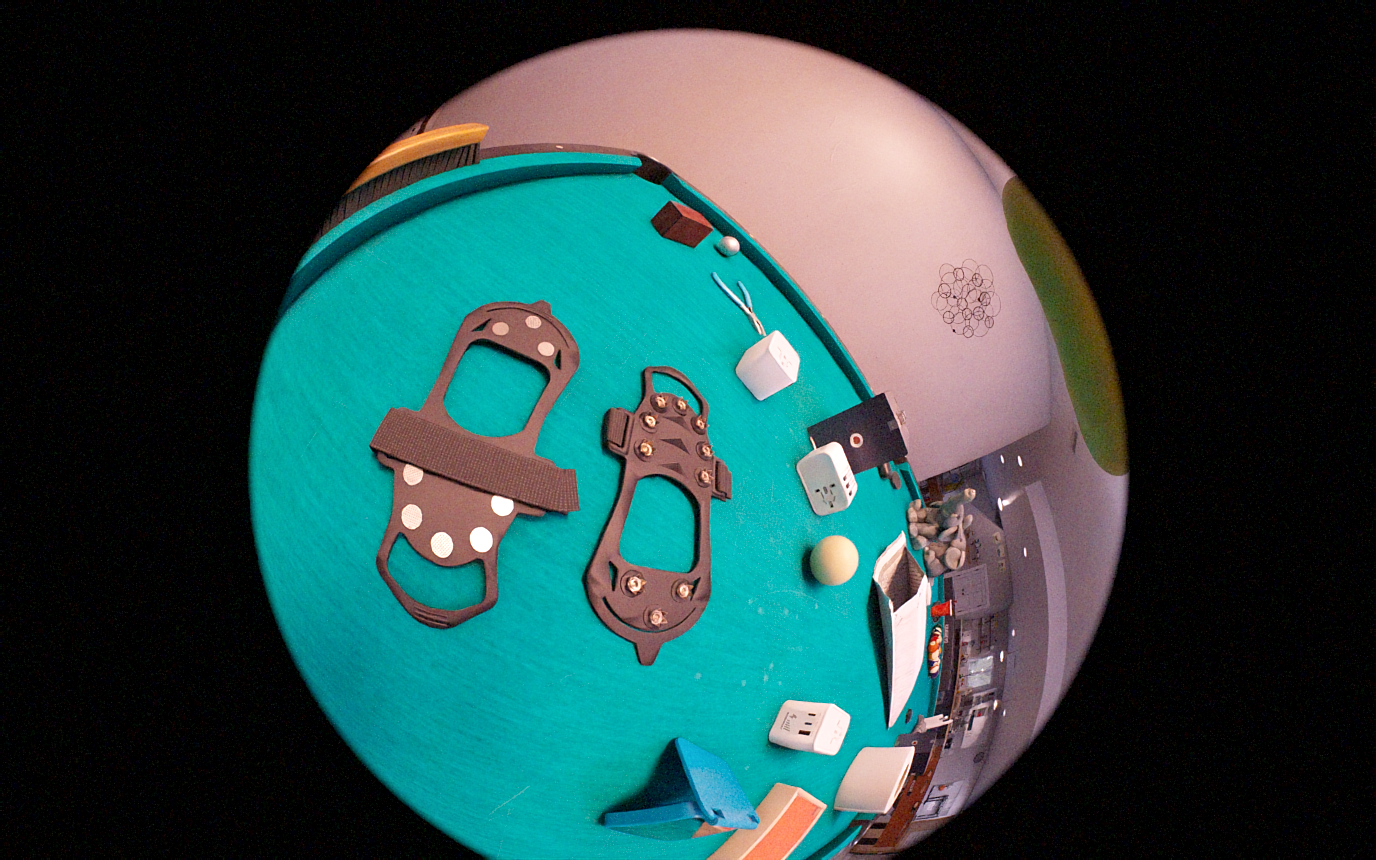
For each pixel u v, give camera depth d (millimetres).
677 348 289
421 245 124
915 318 1321
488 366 159
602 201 308
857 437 378
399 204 76
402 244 109
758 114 659
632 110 714
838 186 905
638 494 207
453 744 67
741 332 398
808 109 538
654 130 844
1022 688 1188
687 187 476
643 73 440
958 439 1797
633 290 277
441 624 95
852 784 222
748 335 410
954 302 1097
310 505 55
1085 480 594
